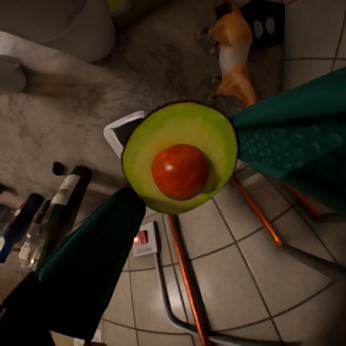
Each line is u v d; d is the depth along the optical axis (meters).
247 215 0.182
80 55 0.078
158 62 0.153
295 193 0.135
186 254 0.193
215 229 0.199
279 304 0.067
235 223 0.186
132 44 0.116
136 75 0.163
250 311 0.080
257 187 0.202
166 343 0.082
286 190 0.161
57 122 0.165
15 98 0.083
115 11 0.054
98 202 0.417
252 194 0.200
